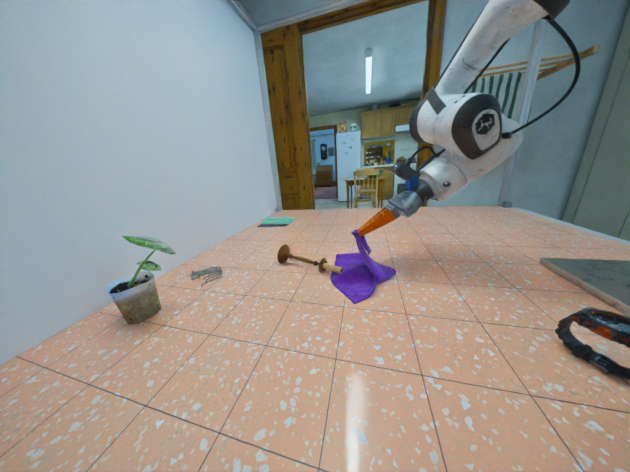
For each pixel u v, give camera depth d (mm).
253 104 1060
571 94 1163
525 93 847
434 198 449
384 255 592
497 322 326
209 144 764
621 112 1041
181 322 389
